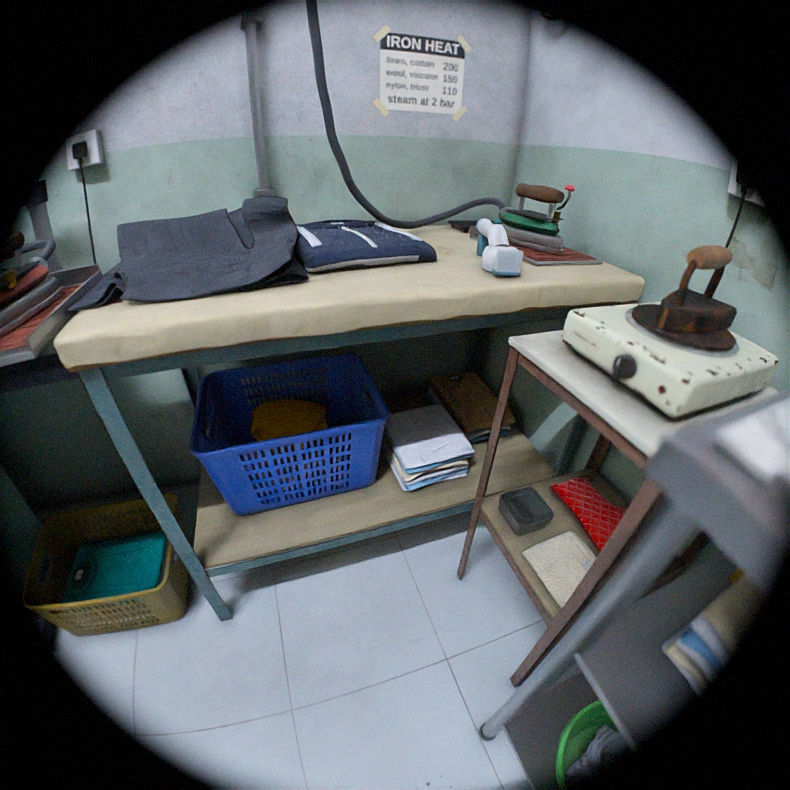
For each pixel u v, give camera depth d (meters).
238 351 0.556
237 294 0.562
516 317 0.691
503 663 0.884
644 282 0.769
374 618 0.981
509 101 0.969
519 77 0.935
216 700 0.789
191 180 0.852
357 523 0.929
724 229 0.575
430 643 0.928
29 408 1.006
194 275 0.622
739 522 0.193
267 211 0.751
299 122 0.856
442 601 1.024
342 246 0.666
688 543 0.755
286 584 1.053
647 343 0.470
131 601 0.806
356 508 0.967
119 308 0.521
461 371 1.495
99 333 0.455
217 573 0.835
